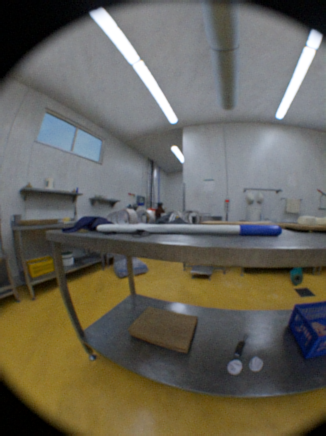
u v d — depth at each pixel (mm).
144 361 450
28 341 408
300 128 1940
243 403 306
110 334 588
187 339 563
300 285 1417
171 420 246
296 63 625
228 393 284
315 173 1995
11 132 662
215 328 698
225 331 664
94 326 618
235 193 2557
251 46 623
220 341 589
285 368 328
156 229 397
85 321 860
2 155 657
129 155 3500
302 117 1628
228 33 407
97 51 595
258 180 2399
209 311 877
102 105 1649
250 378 334
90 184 2372
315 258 184
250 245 230
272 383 279
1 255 627
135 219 588
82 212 2251
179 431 191
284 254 203
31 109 788
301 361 329
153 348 540
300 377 253
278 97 1373
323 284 1280
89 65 759
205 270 1979
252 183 2441
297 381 241
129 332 608
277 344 485
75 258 1830
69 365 412
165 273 2149
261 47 595
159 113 2174
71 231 408
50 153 1392
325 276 1479
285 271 1960
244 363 421
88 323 848
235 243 252
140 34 521
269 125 2159
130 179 3699
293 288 1386
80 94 1216
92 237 324
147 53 817
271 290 1444
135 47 693
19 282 998
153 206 4991
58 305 947
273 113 1816
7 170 789
